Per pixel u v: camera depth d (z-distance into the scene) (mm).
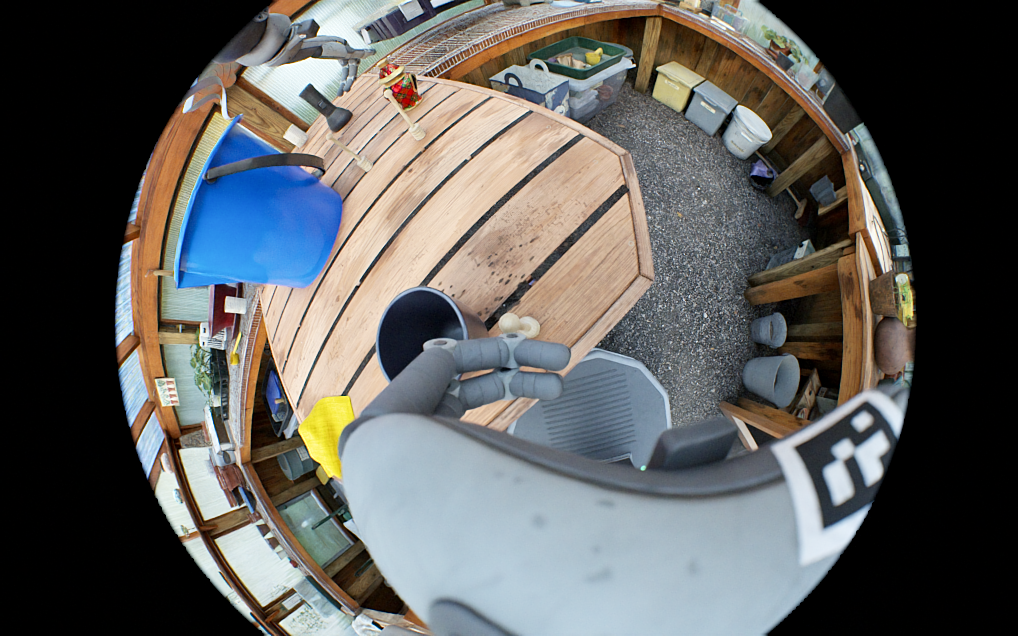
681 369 887
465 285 249
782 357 555
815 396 475
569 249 229
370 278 280
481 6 367
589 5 258
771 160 743
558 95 722
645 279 211
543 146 241
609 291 218
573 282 226
